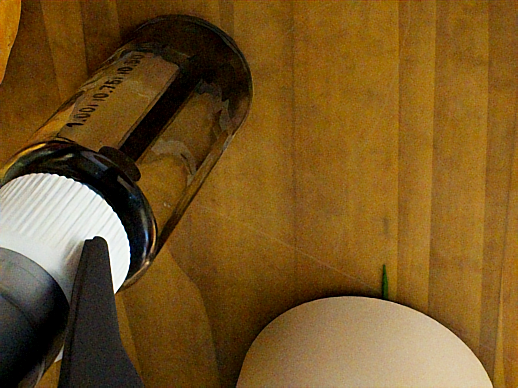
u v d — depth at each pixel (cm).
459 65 23.3
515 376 26.6
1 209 17.8
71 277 17.2
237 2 23.9
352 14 23.4
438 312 26.3
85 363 14.3
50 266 17.1
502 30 22.7
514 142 23.8
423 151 24.4
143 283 28.0
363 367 24.4
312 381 24.3
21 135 26.9
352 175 25.2
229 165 25.8
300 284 26.9
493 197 24.5
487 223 24.9
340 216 25.7
